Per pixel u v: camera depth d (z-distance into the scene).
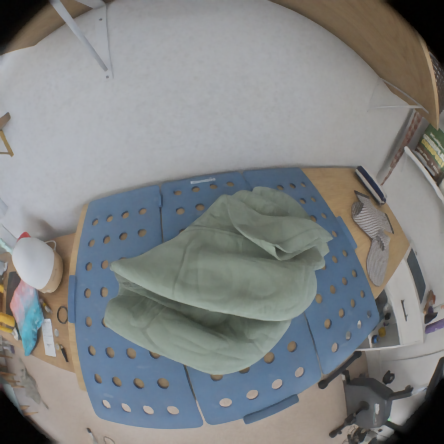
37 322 0.158
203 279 0.134
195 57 0.167
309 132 0.343
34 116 0.105
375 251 0.263
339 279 0.230
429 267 0.264
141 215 0.289
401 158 0.426
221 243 0.183
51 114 0.131
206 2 0.080
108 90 0.163
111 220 0.278
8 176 0.130
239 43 0.154
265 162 0.405
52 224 0.326
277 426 0.400
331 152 0.421
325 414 0.369
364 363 0.567
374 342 0.439
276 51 0.168
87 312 0.174
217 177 0.358
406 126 0.308
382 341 0.403
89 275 0.211
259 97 0.251
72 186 0.274
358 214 0.300
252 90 0.237
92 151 0.238
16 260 0.131
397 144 0.423
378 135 0.369
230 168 0.395
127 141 0.256
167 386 0.135
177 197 0.318
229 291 0.130
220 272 0.141
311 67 0.191
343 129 0.342
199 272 0.139
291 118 0.302
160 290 0.124
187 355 0.106
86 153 0.234
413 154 0.269
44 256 0.208
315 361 0.152
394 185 0.527
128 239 0.258
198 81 0.205
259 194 0.253
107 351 0.149
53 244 0.310
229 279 0.138
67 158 0.218
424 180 0.291
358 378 0.416
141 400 0.110
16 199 0.187
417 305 0.216
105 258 0.233
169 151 0.308
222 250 0.174
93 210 0.289
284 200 0.257
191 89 0.215
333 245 0.271
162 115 0.240
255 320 0.146
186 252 0.156
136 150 0.280
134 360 0.149
